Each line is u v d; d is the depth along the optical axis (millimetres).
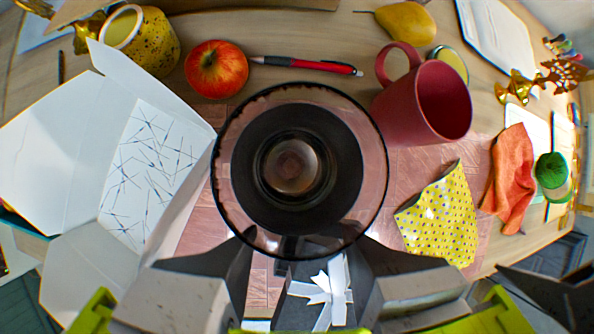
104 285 166
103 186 226
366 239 102
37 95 200
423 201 254
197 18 219
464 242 262
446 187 250
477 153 263
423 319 55
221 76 177
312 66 227
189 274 73
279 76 235
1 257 430
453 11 237
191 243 246
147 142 229
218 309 61
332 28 232
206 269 76
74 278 142
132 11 136
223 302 67
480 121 260
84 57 206
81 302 130
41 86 199
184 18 217
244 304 92
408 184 258
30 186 110
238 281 86
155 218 238
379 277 69
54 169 137
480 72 252
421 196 253
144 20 143
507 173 265
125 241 237
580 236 526
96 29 156
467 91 153
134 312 50
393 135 208
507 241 294
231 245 99
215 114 233
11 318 536
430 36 193
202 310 56
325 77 238
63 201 162
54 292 112
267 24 227
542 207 303
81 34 144
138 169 231
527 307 829
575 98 293
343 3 229
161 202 237
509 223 269
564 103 285
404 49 162
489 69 252
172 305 56
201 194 241
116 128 209
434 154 256
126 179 231
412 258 77
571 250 465
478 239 281
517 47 231
